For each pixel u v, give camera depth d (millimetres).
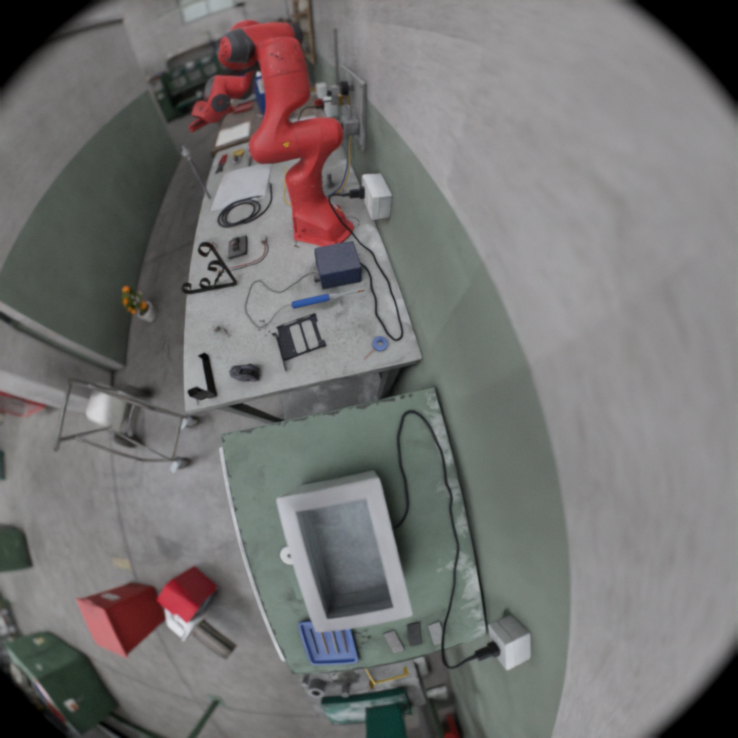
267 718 867
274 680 1030
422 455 592
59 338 978
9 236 423
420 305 630
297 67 318
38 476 1306
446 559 524
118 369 1623
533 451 297
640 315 123
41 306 789
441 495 567
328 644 453
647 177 74
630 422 146
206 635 907
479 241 315
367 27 273
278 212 860
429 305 570
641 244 103
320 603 349
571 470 226
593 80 59
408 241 588
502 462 384
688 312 81
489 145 213
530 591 299
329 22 442
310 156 542
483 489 469
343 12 307
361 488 405
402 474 575
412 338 723
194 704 818
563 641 189
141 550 1265
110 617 669
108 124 939
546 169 159
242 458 585
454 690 944
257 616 1200
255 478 573
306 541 399
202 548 1315
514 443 342
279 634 460
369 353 708
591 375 187
